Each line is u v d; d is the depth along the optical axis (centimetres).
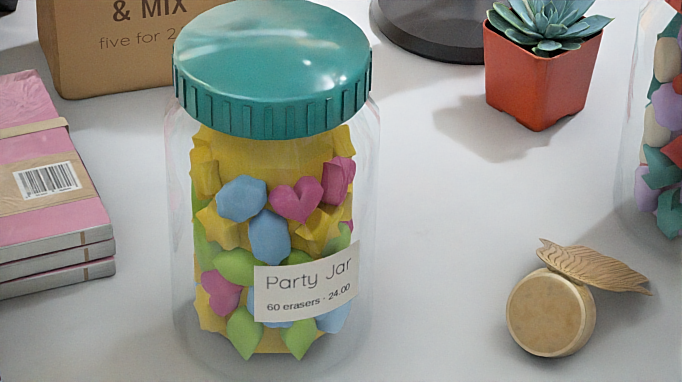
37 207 92.6
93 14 104.1
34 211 92.4
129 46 106.2
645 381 88.1
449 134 105.2
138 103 107.1
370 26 115.0
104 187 100.1
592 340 90.5
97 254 92.7
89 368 87.9
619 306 92.8
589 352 89.8
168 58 107.5
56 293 92.5
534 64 102.4
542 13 103.4
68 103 106.9
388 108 107.3
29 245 90.5
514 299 88.9
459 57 111.1
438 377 88.0
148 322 90.8
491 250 96.3
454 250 96.3
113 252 93.1
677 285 94.3
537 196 100.4
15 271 91.1
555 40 104.6
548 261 88.7
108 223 91.8
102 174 101.1
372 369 88.4
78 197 93.4
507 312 89.1
